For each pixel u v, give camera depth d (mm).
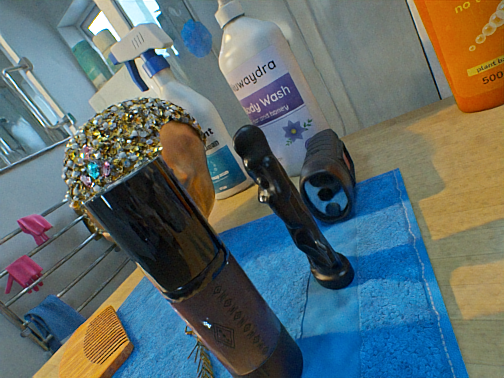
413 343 126
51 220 1629
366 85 1334
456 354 114
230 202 432
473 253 152
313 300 177
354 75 1332
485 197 180
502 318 120
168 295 115
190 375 178
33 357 1425
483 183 191
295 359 140
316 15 1266
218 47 1522
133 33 382
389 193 231
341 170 223
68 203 1716
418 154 266
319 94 1441
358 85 1347
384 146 318
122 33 576
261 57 311
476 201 181
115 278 1810
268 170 148
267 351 128
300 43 1352
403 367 120
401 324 136
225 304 118
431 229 181
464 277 144
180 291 112
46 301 1406
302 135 340
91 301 1677
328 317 161
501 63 245
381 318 144
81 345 268
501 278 134
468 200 186
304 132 339
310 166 226
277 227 281
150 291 308
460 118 281
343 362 135
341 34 1266
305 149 347
